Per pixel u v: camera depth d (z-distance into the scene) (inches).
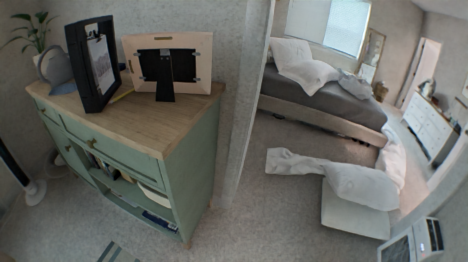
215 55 21.18
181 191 19.50
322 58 131.45
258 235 36.29
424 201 21.59
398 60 95.28
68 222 31.43
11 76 24.44
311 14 114.25
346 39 116.34
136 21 21.54
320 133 69.35
